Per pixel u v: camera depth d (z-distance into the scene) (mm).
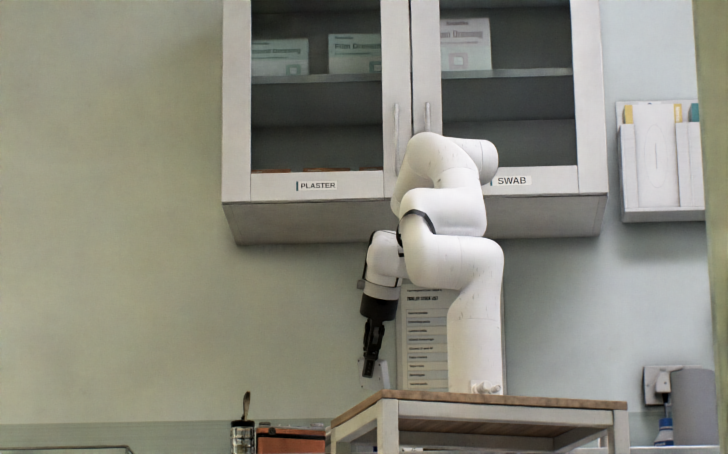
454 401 3632
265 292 4775
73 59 4966
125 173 4877
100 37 4978
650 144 4739
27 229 4851
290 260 4793
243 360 4732
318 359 4723
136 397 4722
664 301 4714
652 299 4717
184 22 4976
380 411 3597
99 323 4777
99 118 4919
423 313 4731
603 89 4866
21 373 4754
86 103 4932
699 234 4753
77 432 4707
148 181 4868
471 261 3827
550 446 3949
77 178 4880
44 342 4772
